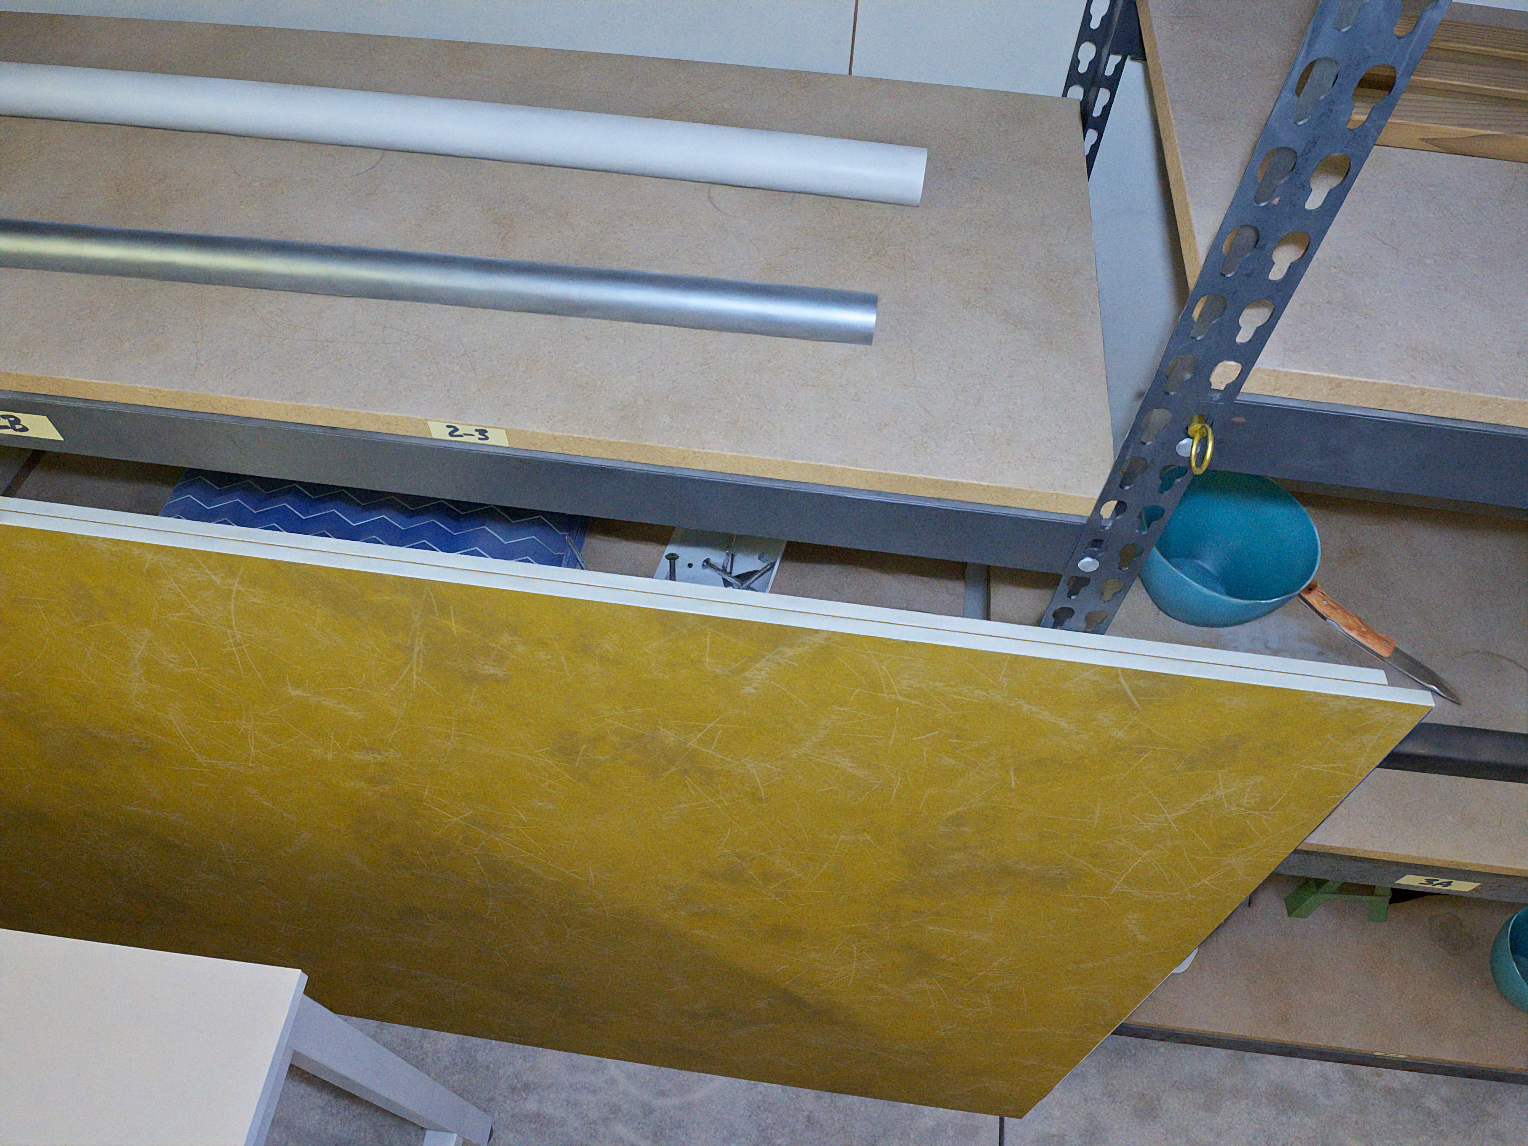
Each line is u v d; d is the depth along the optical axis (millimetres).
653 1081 1629
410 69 867
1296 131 401
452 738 891
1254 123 643
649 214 754
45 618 832
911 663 719
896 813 888
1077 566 650
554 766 905
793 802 897
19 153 787
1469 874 965
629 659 762
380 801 1011
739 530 672
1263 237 442
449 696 838
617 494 659
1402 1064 1587
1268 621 1107
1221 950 1646
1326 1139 1597
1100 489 610
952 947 1101
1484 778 997
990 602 1113
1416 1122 1613
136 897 1356
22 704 960
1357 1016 1588
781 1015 1355
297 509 1179
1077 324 696
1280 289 462
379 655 804
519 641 763
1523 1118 1616
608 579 723
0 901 1470
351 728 903
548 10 923
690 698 791
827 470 620
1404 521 1195
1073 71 853
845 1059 1473
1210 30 713
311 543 734
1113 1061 1662
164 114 782
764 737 821
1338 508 1204
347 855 1132
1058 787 821
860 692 755
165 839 1175
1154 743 756
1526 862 953
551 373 655
